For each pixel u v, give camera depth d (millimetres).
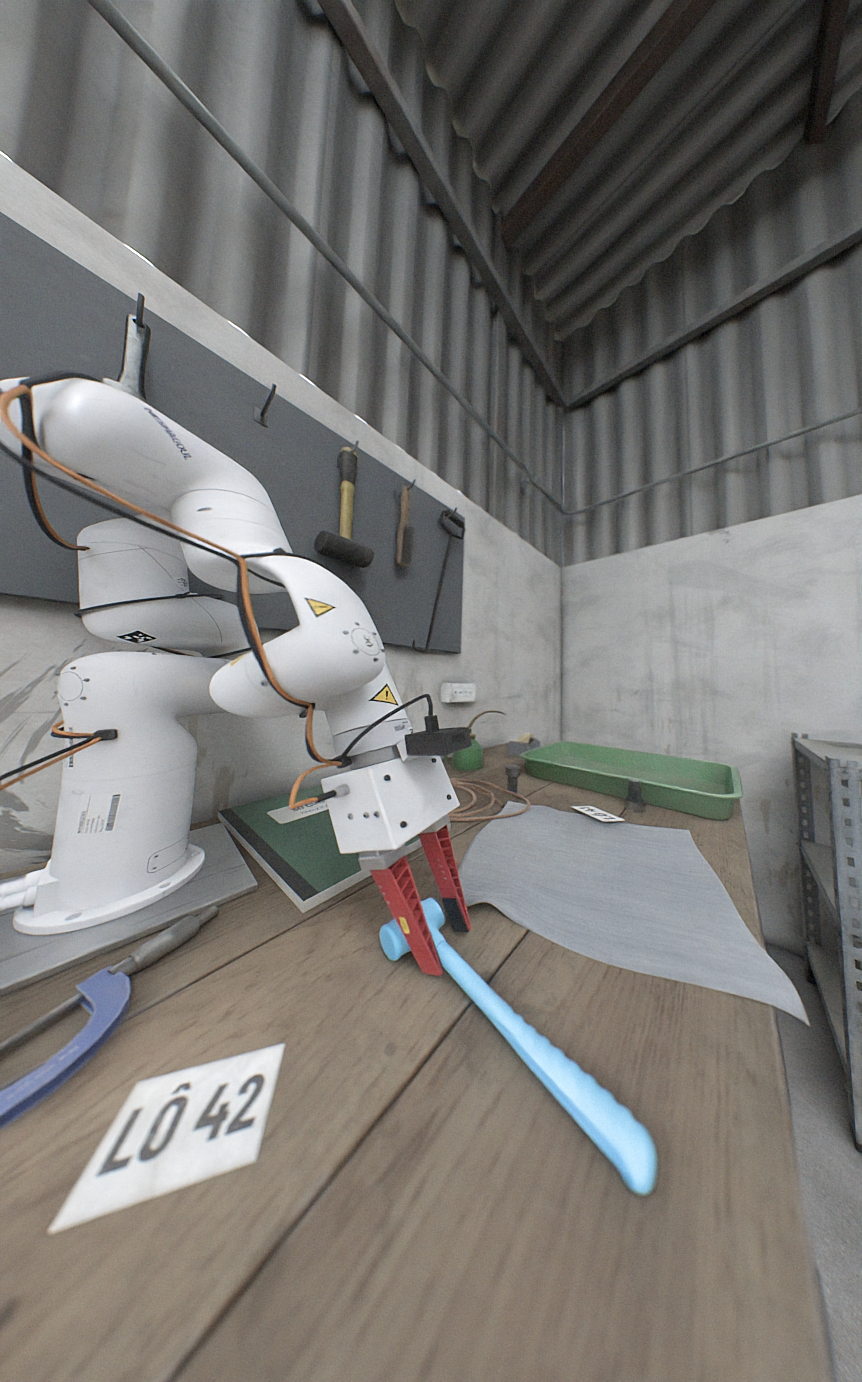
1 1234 116
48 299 363
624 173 1172
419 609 797
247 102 556
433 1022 191
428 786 274
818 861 806
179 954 235
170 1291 106
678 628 1236
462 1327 101
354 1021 191
